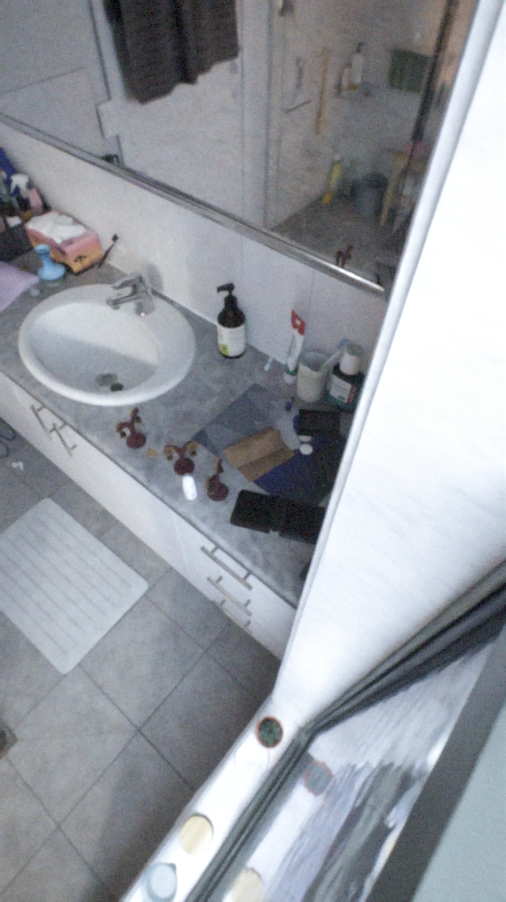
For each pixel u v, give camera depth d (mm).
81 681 1479
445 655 278
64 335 1377
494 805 124
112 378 1364
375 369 213
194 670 1502
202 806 1030
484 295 153
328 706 742
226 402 1145
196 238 1139
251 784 1054
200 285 1250
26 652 1527
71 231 1387
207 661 1518
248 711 1436
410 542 277
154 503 1168
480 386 176
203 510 971
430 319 172
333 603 428
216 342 1270
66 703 1443
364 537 310
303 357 1093
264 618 1192
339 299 970
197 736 1396
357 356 984
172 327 1280
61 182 1368
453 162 134
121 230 1326
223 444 1070
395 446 230
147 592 1647
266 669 1506
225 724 1415
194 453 989
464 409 188
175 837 999
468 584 266
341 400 1101
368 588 358
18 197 1415
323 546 374
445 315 167
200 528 954
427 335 177
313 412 1117
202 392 1163
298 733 1113
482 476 205
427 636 306
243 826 798
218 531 944
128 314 1314
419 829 134
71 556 1712
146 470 1027
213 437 1082
